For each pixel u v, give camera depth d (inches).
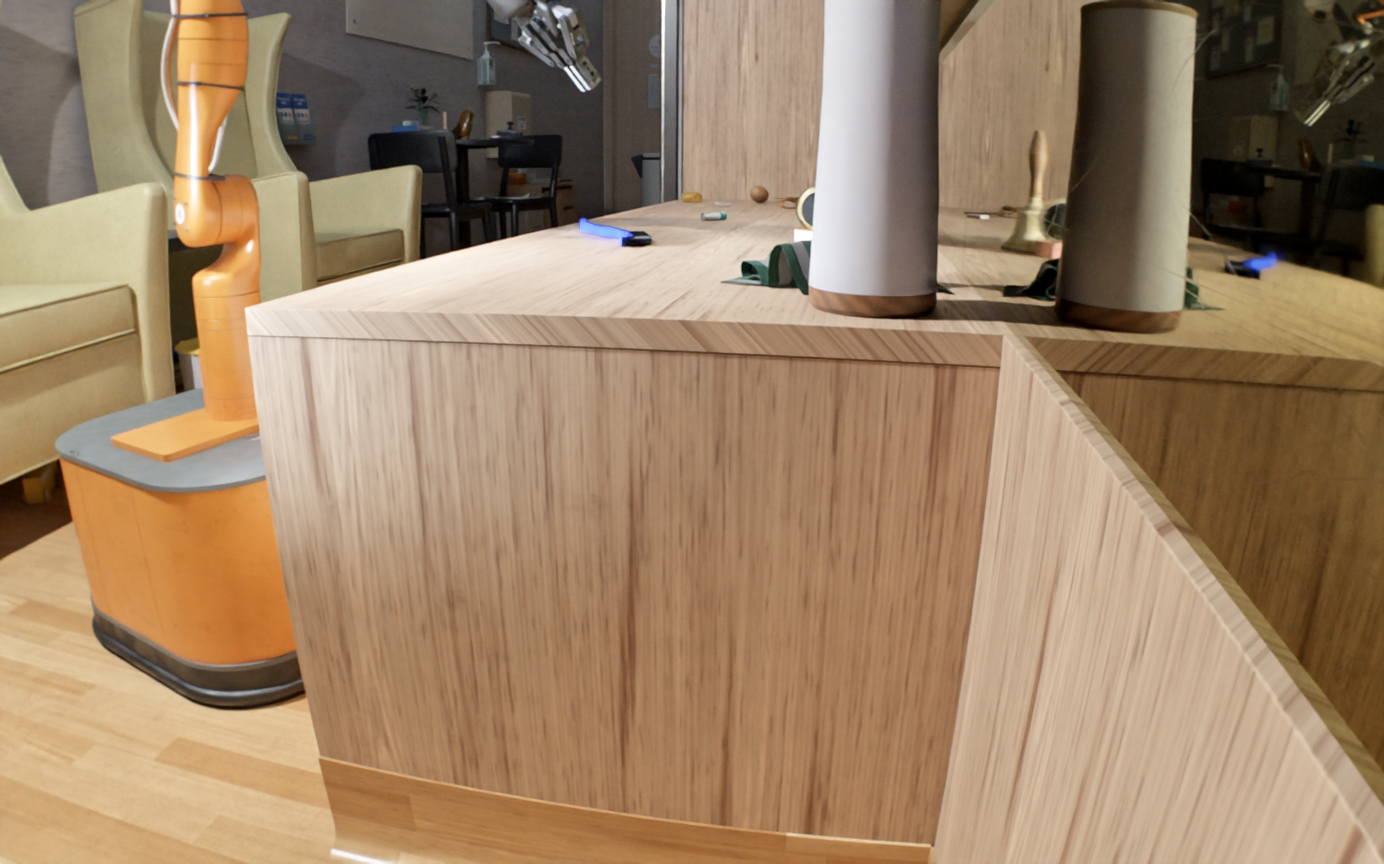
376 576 27.03
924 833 26.32
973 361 22.04
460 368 24.50
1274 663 7.01
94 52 82.28
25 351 52.35
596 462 24.58
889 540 23.76
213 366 42.92
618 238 45.95
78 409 58.09
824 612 24.69
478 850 29.61
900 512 23.49
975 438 22.59
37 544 54.49
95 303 58.83
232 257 42.97
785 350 22.80
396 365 24.83
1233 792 6.98
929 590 23.97
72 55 83.00
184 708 38.36
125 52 81.52
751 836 27.28
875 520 23.67
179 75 38.26
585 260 36.06
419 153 137.81
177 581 37.06
